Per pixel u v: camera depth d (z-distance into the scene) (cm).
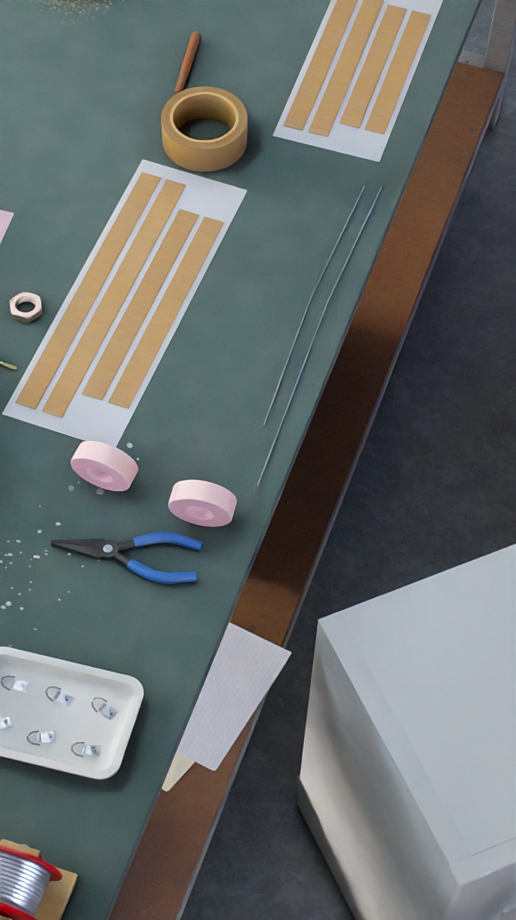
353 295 224.0
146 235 227.5
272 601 278.8
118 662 200.4
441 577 216.7
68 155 233.4
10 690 198.1
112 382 217.4
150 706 198.0
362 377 298.2
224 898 273.7
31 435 213.8
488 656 212.0
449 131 322.8
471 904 211.8
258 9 245.8
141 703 198.1
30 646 201.1
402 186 232.1
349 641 212.5
